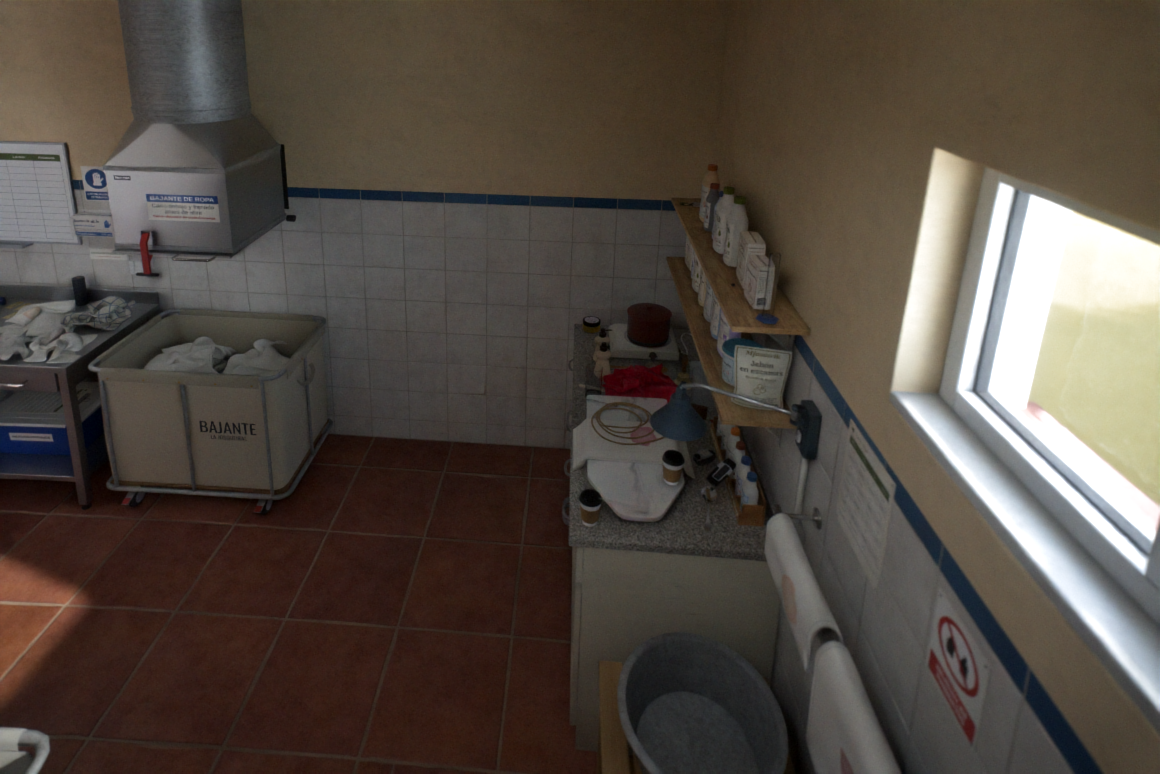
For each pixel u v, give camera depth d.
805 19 1.877
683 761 1.691
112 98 3.186
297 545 2.842
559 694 2.255
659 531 1.931
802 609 1.408
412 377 3.452
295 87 3.101
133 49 2.591
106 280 3.446
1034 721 0.907
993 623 0.986
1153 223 0.731
